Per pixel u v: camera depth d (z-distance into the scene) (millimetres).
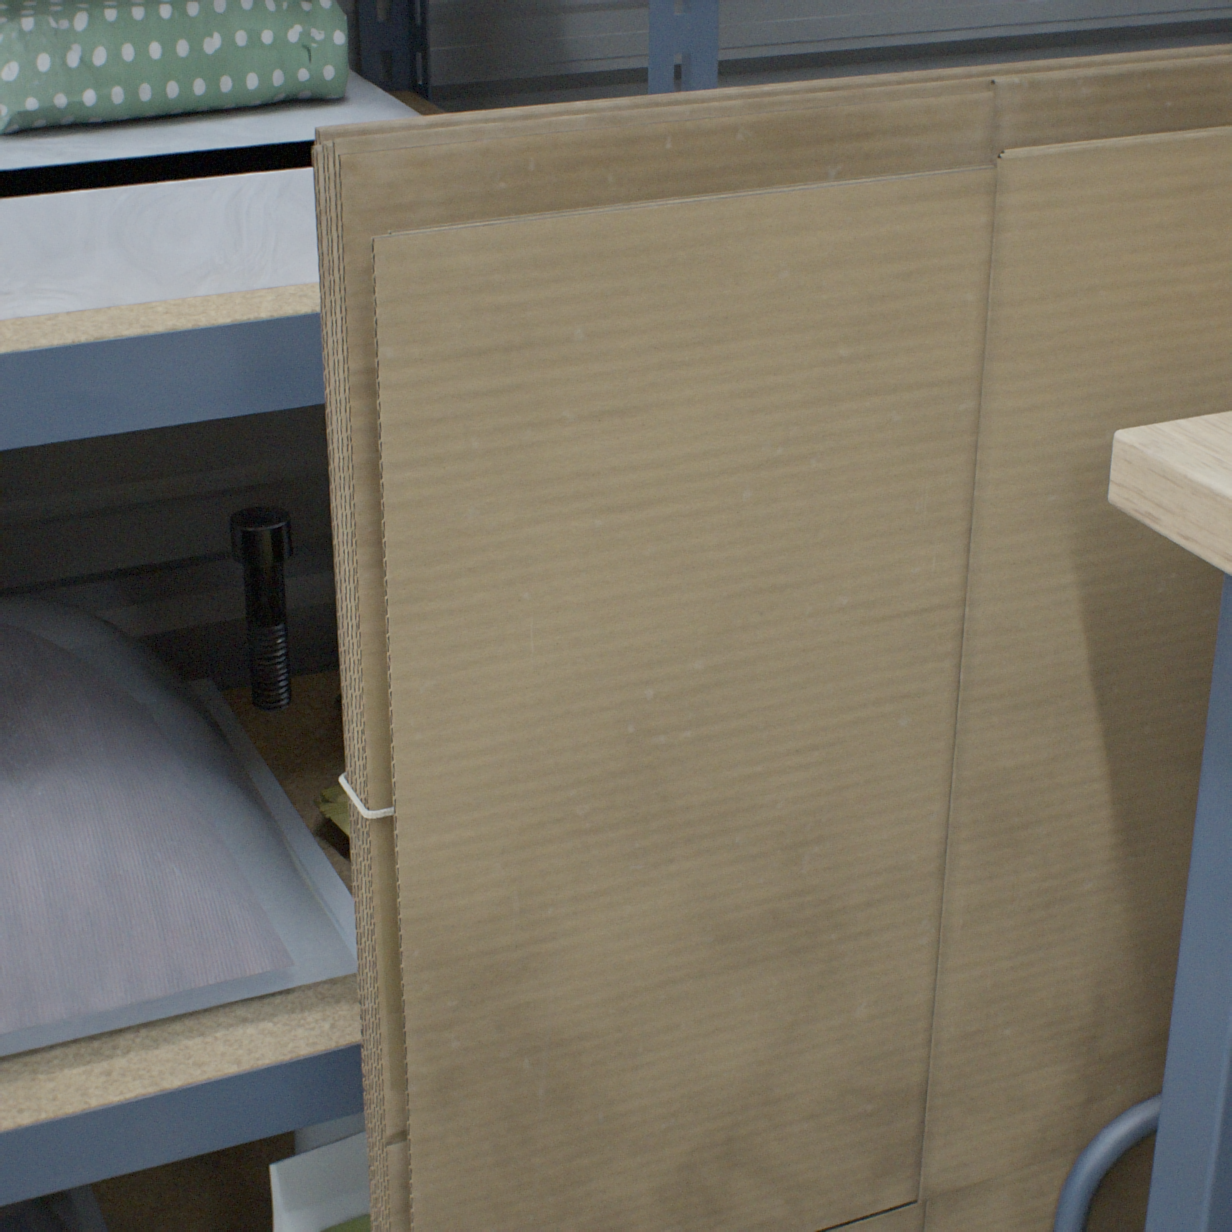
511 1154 979
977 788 1008
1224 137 927
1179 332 955
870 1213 1087
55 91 1114
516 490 854
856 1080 1048
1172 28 1762
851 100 896
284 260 1084
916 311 897
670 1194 1027
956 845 1017
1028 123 928
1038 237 907
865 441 911
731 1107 1022
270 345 1051
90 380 1022
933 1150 1088
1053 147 900
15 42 1105
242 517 1520
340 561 894
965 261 897
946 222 886
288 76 1164
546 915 937
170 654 1602
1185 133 924
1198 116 962
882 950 1023
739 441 887
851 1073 1045
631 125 858
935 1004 1051
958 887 1027
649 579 894
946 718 985
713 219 844
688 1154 1022
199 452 1554
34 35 1108
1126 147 908
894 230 878
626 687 909
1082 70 936
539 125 846
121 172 1284
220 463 1564
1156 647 1020
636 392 859
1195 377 969
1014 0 1685
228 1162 1727
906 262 886
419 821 893
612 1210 1016
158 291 1066
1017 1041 1083
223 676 1625
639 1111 1000
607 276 835
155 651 1596
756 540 908
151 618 1595
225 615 1612
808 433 898
